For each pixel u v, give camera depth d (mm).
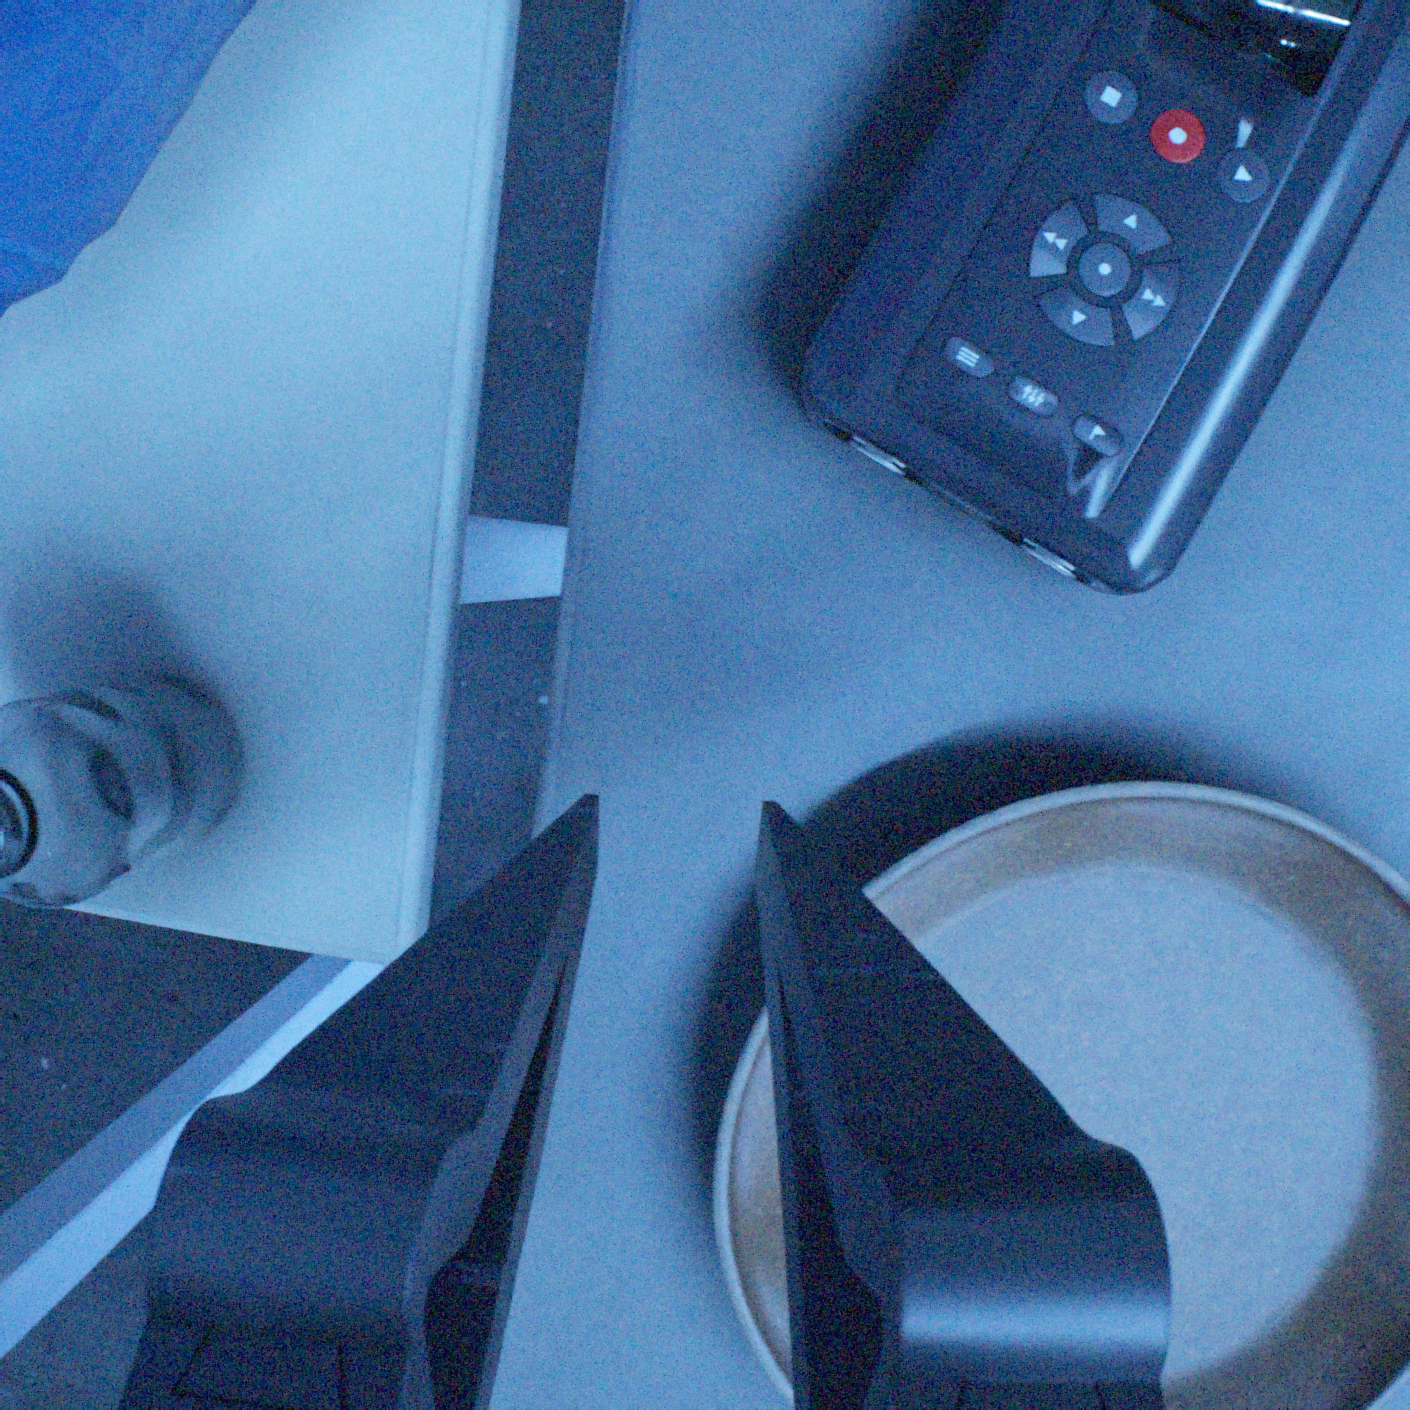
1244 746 271
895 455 250
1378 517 263
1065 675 277
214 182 336
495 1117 126
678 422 289
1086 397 238
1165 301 234
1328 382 263
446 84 324
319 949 342
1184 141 232
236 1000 1104
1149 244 234
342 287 331
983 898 277
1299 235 230
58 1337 1157
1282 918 266
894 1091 121
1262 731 270
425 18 324
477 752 1057
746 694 289
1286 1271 269
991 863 270
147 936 1115
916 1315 97
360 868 338
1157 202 233
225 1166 106
